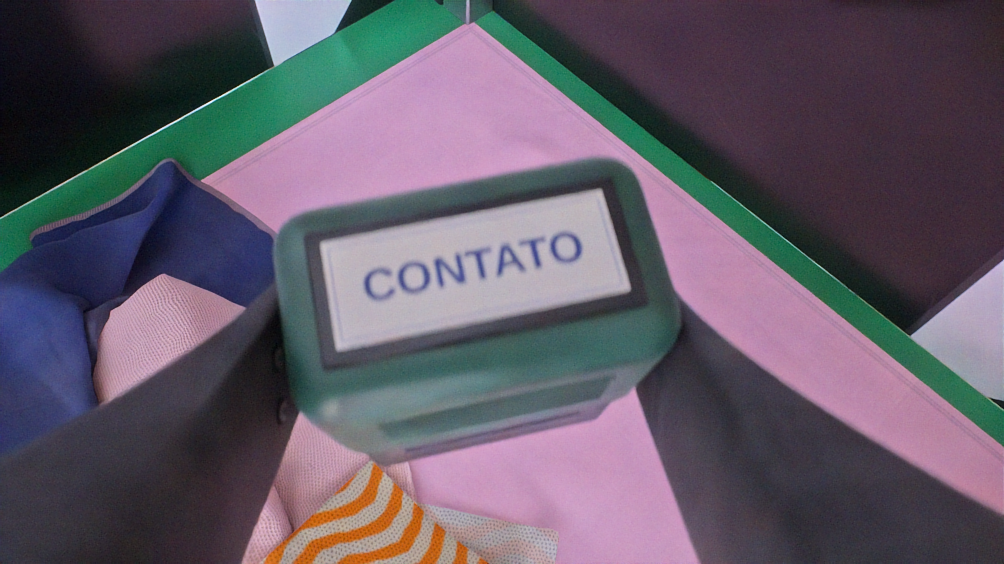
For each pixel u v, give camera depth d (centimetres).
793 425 7.2
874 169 39.9
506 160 50.2
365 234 8.7
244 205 47.4
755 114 43.9
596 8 48.8
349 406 8.3
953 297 41.0
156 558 5.8
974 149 35.0
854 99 38.3
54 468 5.9
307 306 8.5
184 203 47.1
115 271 42.5
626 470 40.1
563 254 8.6
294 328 8.5
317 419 8.4
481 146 50.7
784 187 45.6
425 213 8.8
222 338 8.4
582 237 8.7
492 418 10.2
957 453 41.5
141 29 44.2
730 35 41.8
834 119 39.9
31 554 5.0
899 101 36.5
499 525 38.2
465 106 52.4
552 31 53.7
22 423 35.0
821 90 39.5
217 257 45.0
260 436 8.6
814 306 45.7
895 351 44.6
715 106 46.0
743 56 42.0
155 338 37.1
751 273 46.7
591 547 38.0
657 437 10.4
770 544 6.6
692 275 46.4
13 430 34.7
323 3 52.8
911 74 35.2
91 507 5.5
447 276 8.5
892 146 38.3
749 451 7.3
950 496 6.2
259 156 49.4
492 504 38.9
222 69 50.5
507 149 50.7
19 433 34.6
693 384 8.9
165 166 46.1
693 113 47.8
